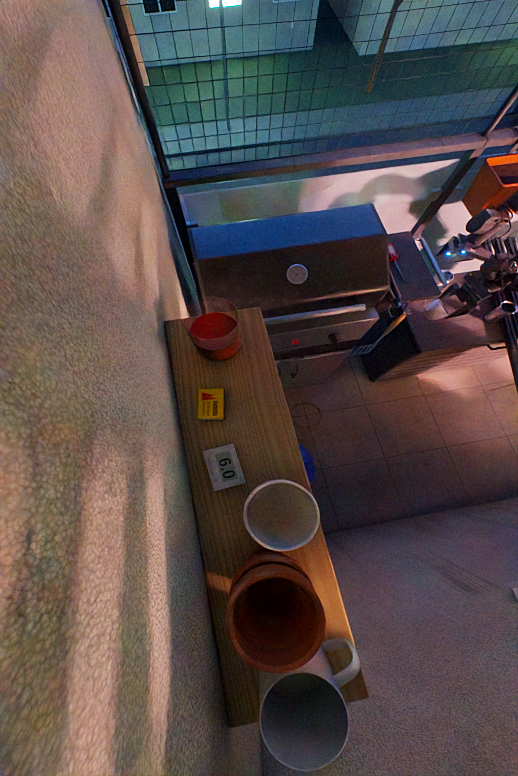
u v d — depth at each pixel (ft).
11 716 0.286
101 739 0.399
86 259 0.715
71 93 0.885
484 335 4.066
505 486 5.184
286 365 3.938
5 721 0.279
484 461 5.317
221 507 1.216
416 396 5.698
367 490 5.172
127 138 1.674
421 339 4.051
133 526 0.639
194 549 1.093
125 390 0.772
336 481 5.221
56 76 0.794
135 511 0.666
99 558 0.488
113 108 1.470
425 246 3.217
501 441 5.426
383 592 2.770
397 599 2.614
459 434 5.469
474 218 2.948
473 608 2.308
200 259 2.486
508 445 5.403
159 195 2.657
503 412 5.594
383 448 5.395
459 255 3.532
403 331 4.324
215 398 1.304
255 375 1.394
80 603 0.419
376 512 5.062
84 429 0.533
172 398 1.303
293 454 1.281
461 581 2.725
